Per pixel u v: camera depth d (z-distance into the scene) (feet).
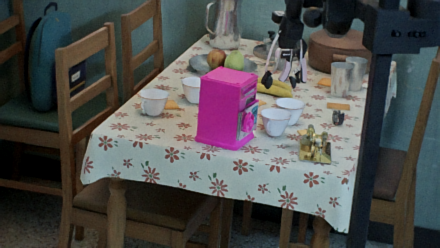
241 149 9.465
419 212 13.230
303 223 13.048
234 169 9.262
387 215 11.392
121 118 9.984
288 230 11.741
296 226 13.724
